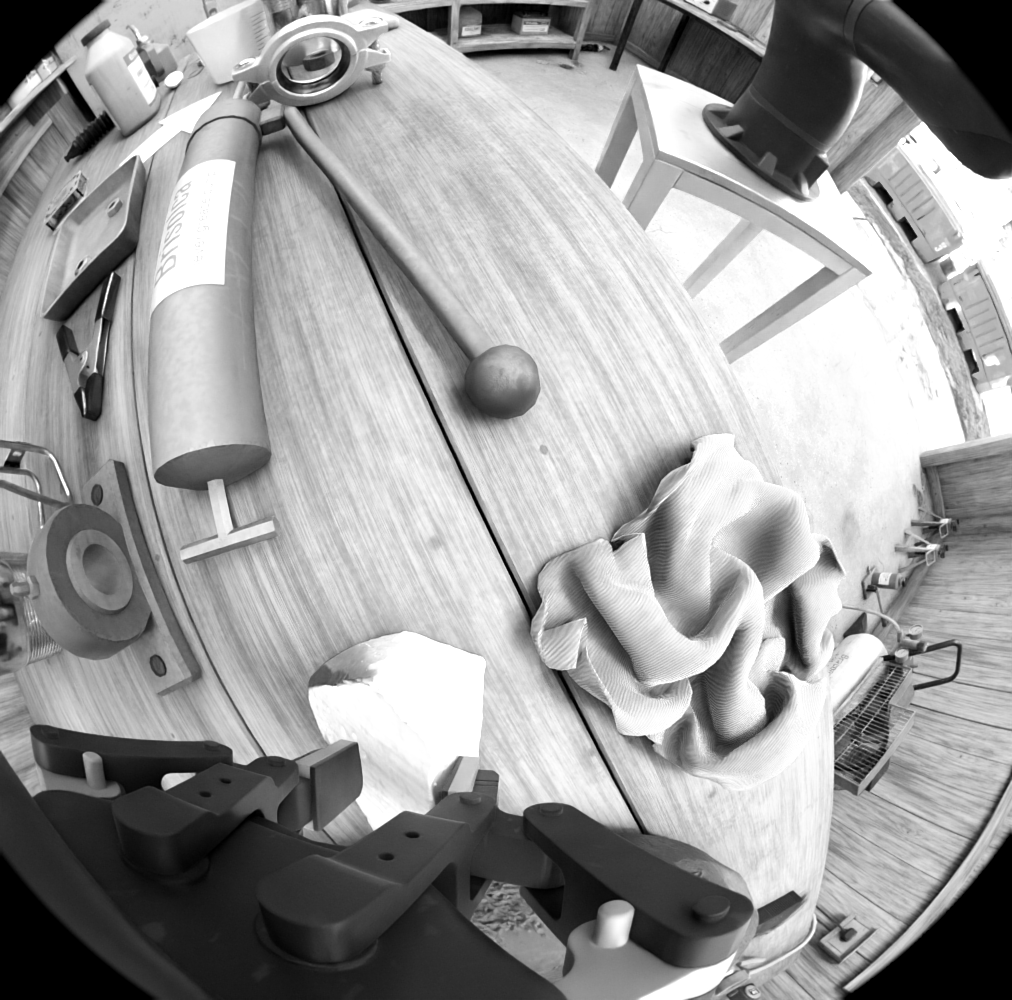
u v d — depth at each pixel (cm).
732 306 122.9
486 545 16.7
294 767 7.2
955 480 108.8
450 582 16.4
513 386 14.3
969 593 75.3
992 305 98.9
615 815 15.6
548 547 16.8
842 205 33.4
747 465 16.4
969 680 46.8
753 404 118.6
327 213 17.8
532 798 15.4
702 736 13.9
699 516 15.3
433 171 18.7
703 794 16.0
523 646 16.3
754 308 124.2
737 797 16.1
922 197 119.6
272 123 15.4
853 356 129.6
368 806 10.7
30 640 9.5
